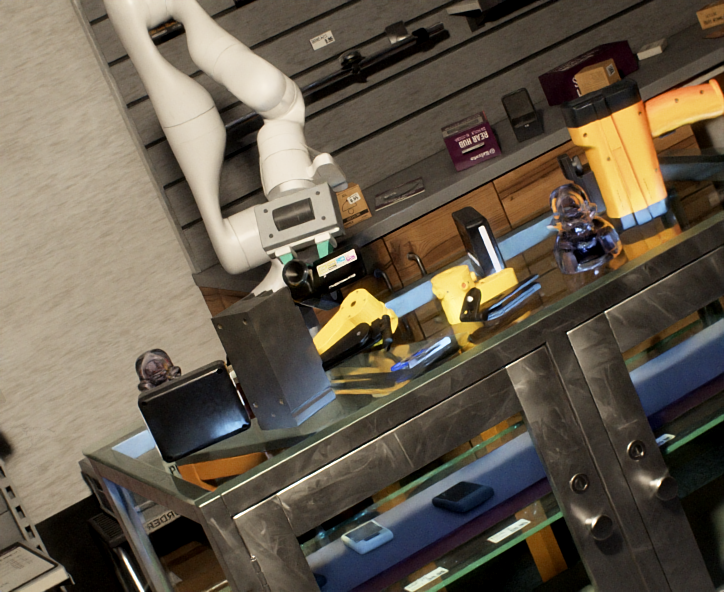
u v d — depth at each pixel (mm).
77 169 4380
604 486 2509
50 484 4395
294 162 2823
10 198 4325
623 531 2522
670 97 2642
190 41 2982
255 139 4504
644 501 2533
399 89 4636
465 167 4329
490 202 4281
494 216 4287
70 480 4412
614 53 4610
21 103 4323
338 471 2364
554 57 4792
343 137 4588
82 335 4406
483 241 2654
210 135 3110
